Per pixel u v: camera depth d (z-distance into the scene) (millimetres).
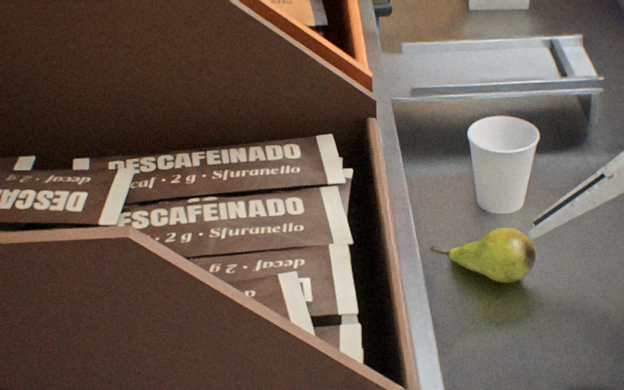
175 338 272
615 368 1238
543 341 1278
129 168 387
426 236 1441
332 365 277
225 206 370
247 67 400
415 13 1937
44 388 278
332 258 346
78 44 394
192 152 398
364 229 433
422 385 359
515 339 1283
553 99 1697
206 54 397
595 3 1948
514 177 1442
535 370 1242
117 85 401
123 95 403
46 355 273
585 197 1276
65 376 276
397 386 285
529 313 1317
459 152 1591
